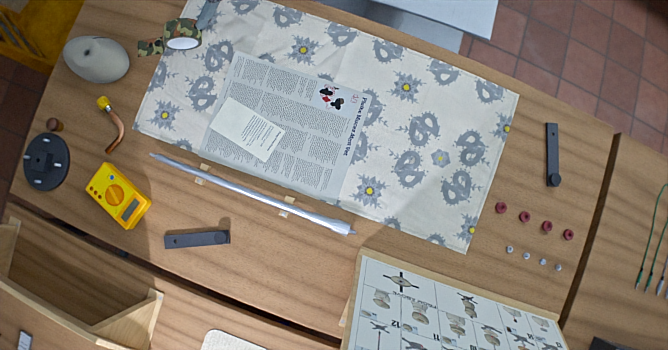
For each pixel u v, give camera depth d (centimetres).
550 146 84.0
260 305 82.9
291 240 83.6
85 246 83.3
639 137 171.2
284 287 83.1
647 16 174.9
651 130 171.4
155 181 84.1
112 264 83.1
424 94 85.2
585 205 84.2
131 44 85.7
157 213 83.8
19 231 83.3
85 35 85.8
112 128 84.7
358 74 85.4
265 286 83.1
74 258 83.1
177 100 84.9
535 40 173.2
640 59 173.4
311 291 83.1
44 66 114.5
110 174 81.3
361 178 84.2
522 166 84.6
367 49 85.7
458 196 84.1
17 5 154.8
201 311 82.8
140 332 77.6
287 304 82.9
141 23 85.9
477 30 103.9
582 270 84.3
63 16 128.6
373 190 84.1
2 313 82.2
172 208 83.8
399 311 69.0
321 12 86.1
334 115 84.7
